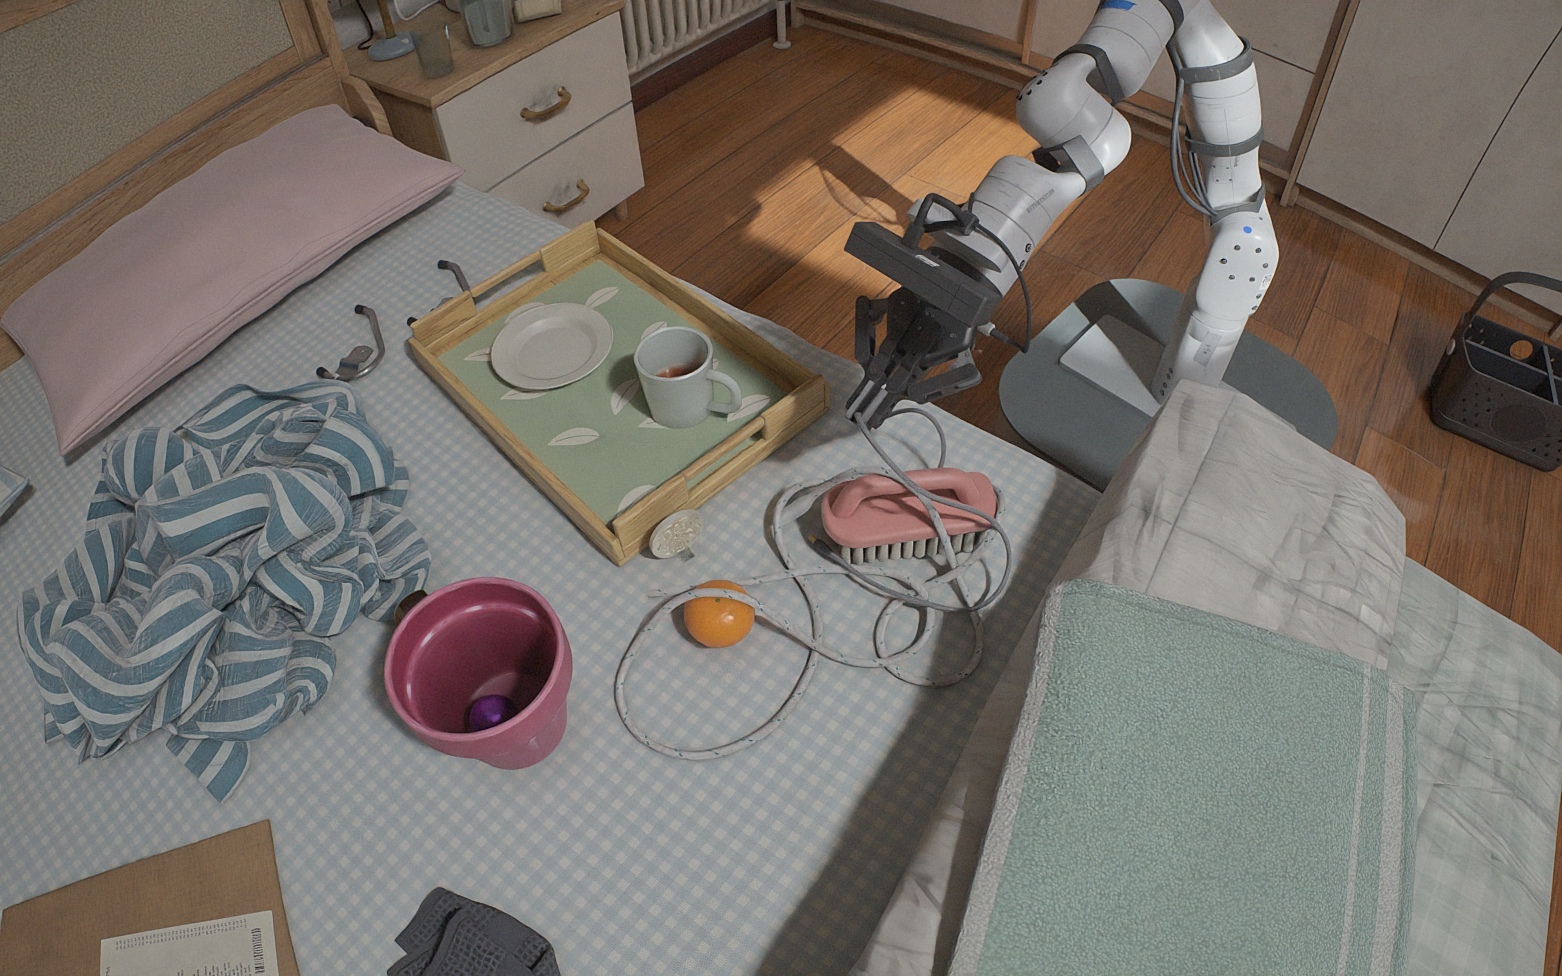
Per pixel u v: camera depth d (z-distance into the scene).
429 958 0.622
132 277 0.987
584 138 1.747
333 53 1.376
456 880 0.670
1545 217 1.604
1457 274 1.877
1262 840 0.534
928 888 0.553
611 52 1.674
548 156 1.695
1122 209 2.043
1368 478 0.738
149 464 0.830
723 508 0.886
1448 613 0.702
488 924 0.636
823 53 2.555
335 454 0.815
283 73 1.338
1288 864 0.522
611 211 2.078
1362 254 1.957
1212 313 1.079
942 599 0.816
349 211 1.097
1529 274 1.343
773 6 2.592
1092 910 0.514
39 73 1.009
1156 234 1.983
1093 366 1.293
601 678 0.780
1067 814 0.541
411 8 1.647
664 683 0.775
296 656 0.774
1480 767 0.610
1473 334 1.570
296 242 1.054
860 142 2.228
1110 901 0.516
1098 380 1.276
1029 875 0.522
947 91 2.396
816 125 2.285
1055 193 0.707
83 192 1.144
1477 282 1.850
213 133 1.269
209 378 1.039
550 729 0.688
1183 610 0.627
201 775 0.708
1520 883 0.553
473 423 0.967
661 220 2.045
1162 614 0.625
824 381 0.925
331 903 0.655
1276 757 0.567
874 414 0.751
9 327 1.046
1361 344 1.759
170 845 0.679
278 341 1.073
